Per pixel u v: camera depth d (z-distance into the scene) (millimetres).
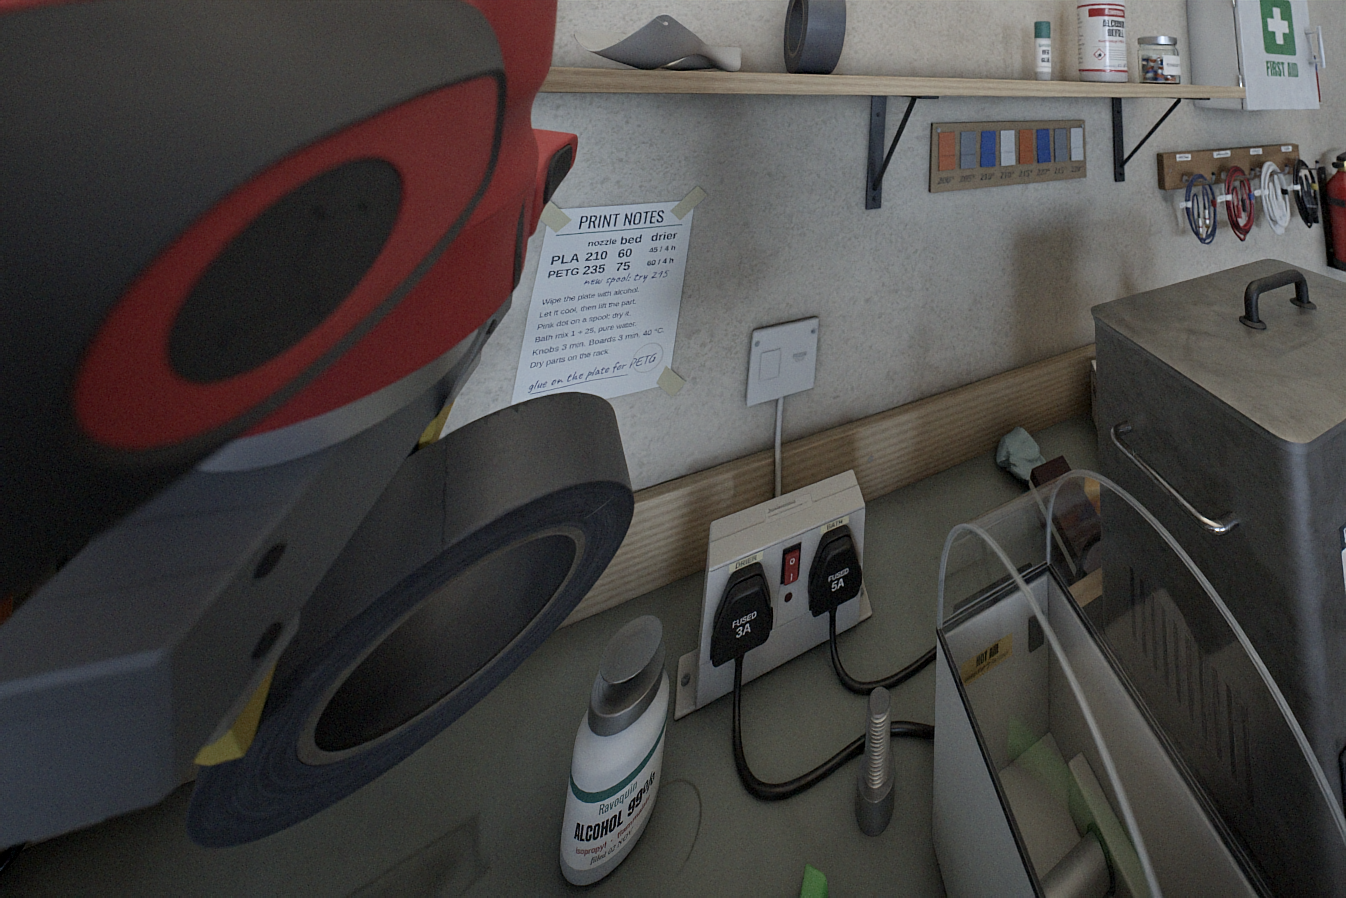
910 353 663
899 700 404
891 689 411
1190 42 1061
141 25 59
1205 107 1058
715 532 441
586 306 504
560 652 430
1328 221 1221
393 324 130
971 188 738
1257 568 290
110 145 53
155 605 104
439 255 102
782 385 573
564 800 343
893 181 689
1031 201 798
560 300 495
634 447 508
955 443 654
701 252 564
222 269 63
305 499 128
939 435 645
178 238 57
